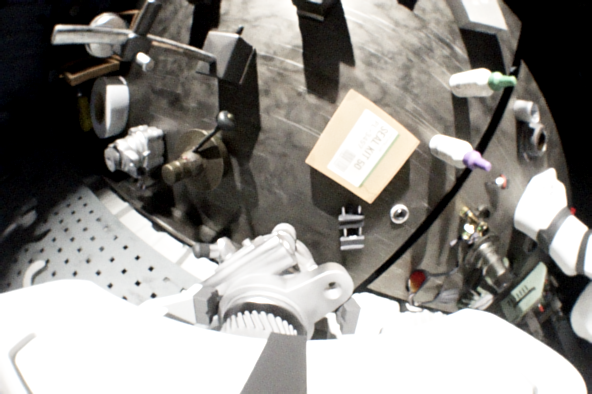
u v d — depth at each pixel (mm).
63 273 106
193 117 248
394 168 205
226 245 111
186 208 352
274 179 280
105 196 315
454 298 366
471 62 124
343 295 85
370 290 490
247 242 113
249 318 66
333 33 160
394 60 162
